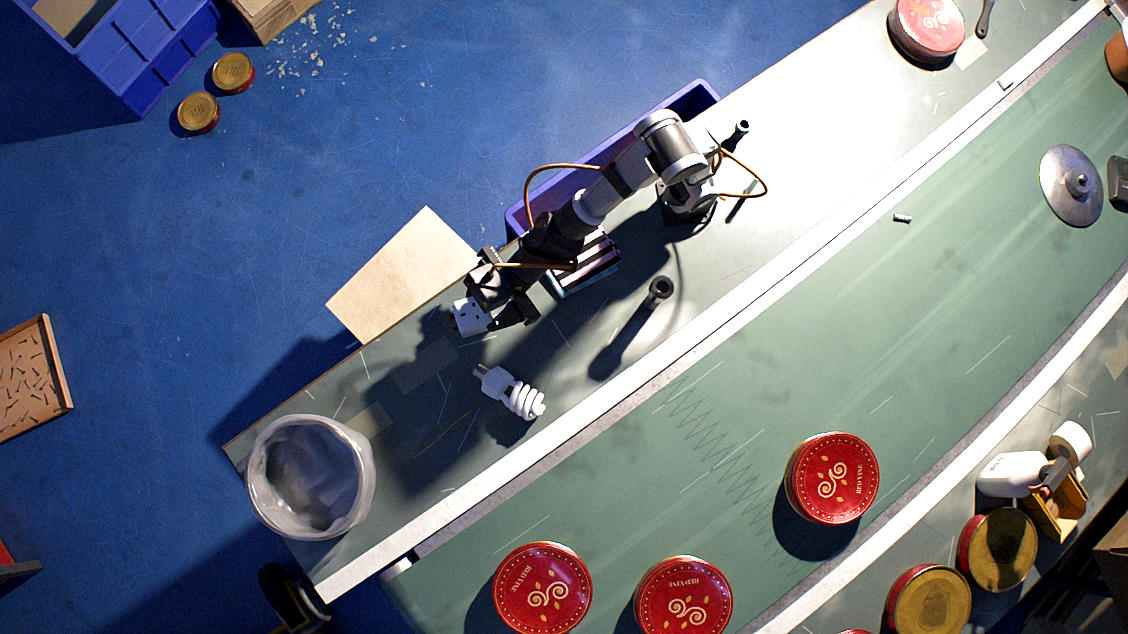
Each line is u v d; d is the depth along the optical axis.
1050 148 1.585
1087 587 1.651
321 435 1.462
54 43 2.449
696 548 1.432
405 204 2.339
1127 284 1.525
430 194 2.344
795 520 1.440
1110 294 1.521
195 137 2.383
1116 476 1.440
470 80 2.415
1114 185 1.547
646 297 1.485
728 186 1.560
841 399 1.484
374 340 1.502
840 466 1.403
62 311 2.275
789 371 1.495
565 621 1.351
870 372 1.494
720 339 1.510
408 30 2.450
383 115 2.393
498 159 2.365
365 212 2.334
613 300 1.516
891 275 1.532
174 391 2.230
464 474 1.453
